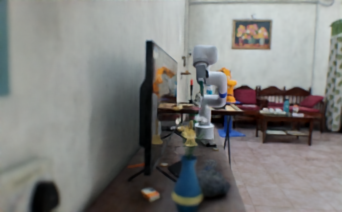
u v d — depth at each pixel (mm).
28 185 356
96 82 658
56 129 477
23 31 374
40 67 421
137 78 1089
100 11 663
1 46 325
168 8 1985
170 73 1043
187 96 4952
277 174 2144
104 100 719
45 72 435
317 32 4407
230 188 733
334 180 2012
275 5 4533
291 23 4525
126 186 730
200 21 4764
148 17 1262
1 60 326
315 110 4031
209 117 1398
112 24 758
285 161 2513
